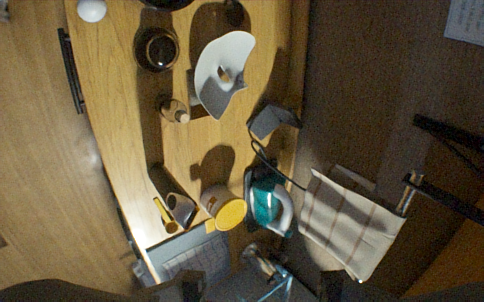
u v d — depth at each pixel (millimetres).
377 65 412
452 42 283
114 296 71
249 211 715
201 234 623
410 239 448
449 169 347
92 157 1130
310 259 788
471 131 299
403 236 463
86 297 66
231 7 390
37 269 1107
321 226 342
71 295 66
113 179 410
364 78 446
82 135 1053
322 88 545
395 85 395
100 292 72
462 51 275
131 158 418
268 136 641
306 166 676
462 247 260
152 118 414
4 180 854
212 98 446
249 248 805
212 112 432
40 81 829
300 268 858
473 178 311
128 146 405
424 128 367
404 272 476
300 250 824
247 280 879
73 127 1008
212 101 444
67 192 1101
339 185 287
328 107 549
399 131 417
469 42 261
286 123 600
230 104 514
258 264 760
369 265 282
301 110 625
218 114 439
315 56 528
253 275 900
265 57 519
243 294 823
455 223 354
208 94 441
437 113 343
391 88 404
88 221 1244
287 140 676
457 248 282
